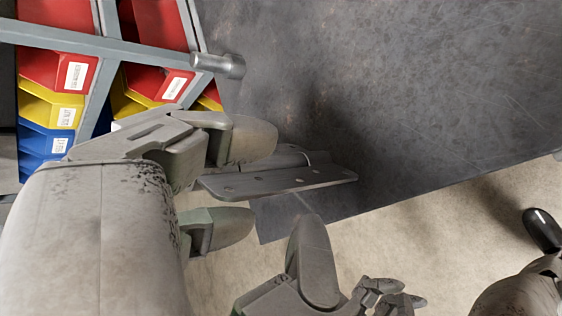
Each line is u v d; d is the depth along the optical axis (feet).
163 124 0.371
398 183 0.769
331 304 0.312
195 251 0.545
